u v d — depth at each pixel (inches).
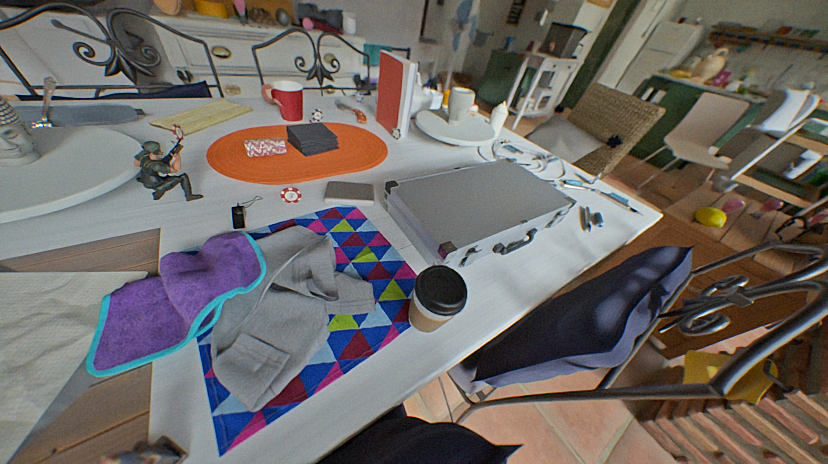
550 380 42.30
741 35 150.81
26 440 8.71
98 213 16.23
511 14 146.49
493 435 35.56
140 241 15.16
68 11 45.51
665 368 47.15
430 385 38.96
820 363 27.38
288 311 12.99
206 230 16.57
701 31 153.08
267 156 23.26
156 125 24.86
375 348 12.74
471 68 180.59
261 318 12.85
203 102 30.67
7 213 12.51
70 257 13.76
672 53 159.81
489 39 162.85
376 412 10.87
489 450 9.02
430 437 9.60
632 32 154.25
